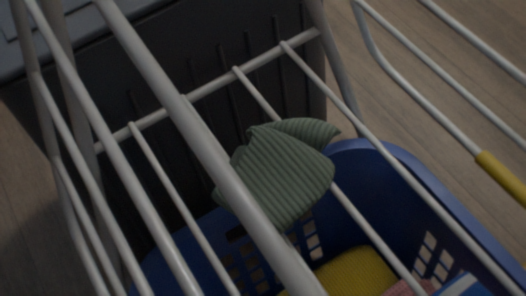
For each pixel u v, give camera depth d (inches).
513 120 46.53
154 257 32.82
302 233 37.96
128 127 27.92
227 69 31.66
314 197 22.79
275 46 32.29
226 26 29.56
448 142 46.27
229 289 22.35
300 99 36.64
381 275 36.79
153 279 32.68
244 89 33.42
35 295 44.03
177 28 28.10
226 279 22.57
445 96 48.80
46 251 46.03
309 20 32.26
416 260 37.29
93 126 14.46
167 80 9.08
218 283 36.76
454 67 50.37
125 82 28.75
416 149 46.33
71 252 45.65
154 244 39.39
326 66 52.55
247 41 30.82
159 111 28.21
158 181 35.13
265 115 35.98
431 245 41.70
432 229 34.18
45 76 26.23
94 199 18.39
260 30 30.92
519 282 29.29
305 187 22.92
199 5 27.83
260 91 34.13
